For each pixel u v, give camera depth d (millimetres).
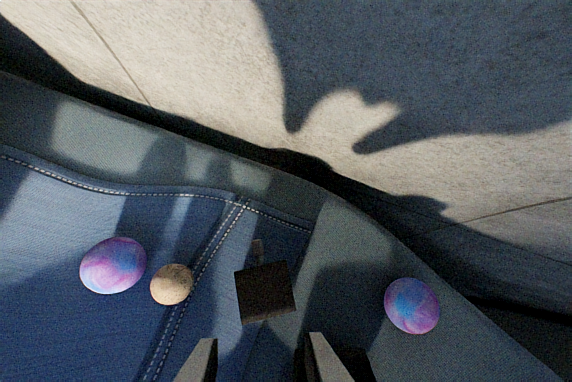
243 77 185
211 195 244
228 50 166
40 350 210
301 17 130
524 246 288
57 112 257
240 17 142
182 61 192
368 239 247
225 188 250
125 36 189
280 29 140
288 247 237
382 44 129
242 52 164
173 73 209
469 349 230
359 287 236
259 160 310
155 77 223
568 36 110
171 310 220
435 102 151
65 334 212
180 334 216
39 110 256
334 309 230
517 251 306
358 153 225
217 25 152
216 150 262
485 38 115
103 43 206
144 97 262
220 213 240
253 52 161
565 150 157
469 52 121
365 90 159
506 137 159
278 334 222
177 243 232
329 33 133
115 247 198
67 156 247
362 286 236
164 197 241
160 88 236
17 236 227
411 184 244
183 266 207
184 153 256
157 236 232
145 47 192
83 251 226
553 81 125
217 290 225
